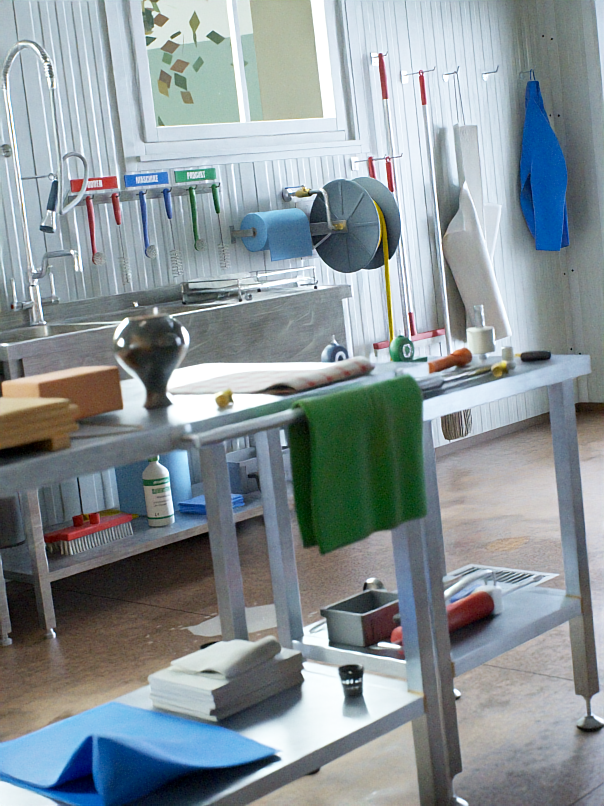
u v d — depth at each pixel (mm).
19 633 4417
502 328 6519
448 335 6431
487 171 6798
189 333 4671
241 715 2603
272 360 4941
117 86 5212
